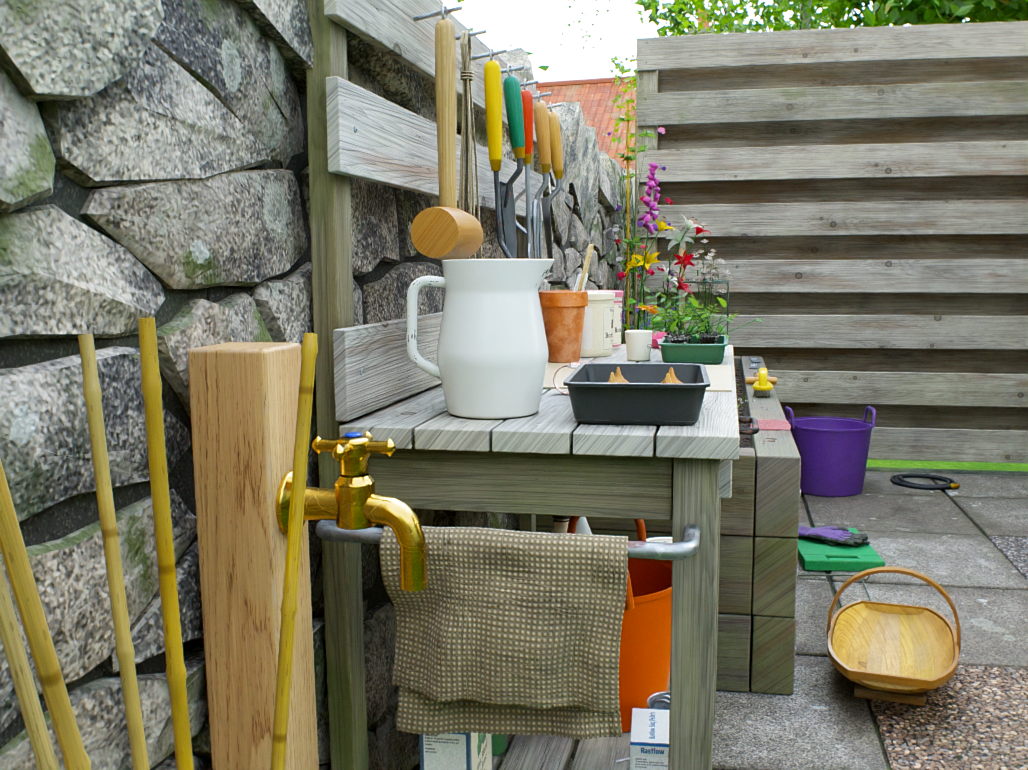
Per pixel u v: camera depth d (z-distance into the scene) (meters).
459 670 0.922
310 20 0.975
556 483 0.992
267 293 0.943
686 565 0.962
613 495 0.980
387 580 0.933
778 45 4.357
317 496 0.787
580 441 0.949
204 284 0.825
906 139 4.398
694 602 0.965
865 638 2.354
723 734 1.974
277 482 0.779
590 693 0.905
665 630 1.373
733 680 2.169
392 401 1.133
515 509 1.005
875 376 4.448
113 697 0.704
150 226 0.745
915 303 4.480
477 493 1.011
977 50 4.179
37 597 0.414
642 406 0.975
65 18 0.602
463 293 1.020
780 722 2.022
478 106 1.506
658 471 0.967
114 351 0.710
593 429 0.966
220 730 0.807
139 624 0.740
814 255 4.552
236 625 0.790
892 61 4.369
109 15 0.636
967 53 4.189
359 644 1.082
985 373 4.451
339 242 1.006
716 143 4.584
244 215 0.874
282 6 0.915
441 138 1.179
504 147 1.783
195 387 0.771
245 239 0.879
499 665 0.909
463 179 1.305
